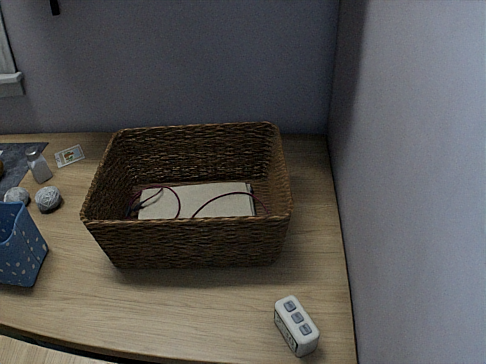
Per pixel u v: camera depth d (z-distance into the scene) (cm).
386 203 47.9
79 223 81.1
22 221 65.0
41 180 92.3
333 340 58.1
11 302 63.8
